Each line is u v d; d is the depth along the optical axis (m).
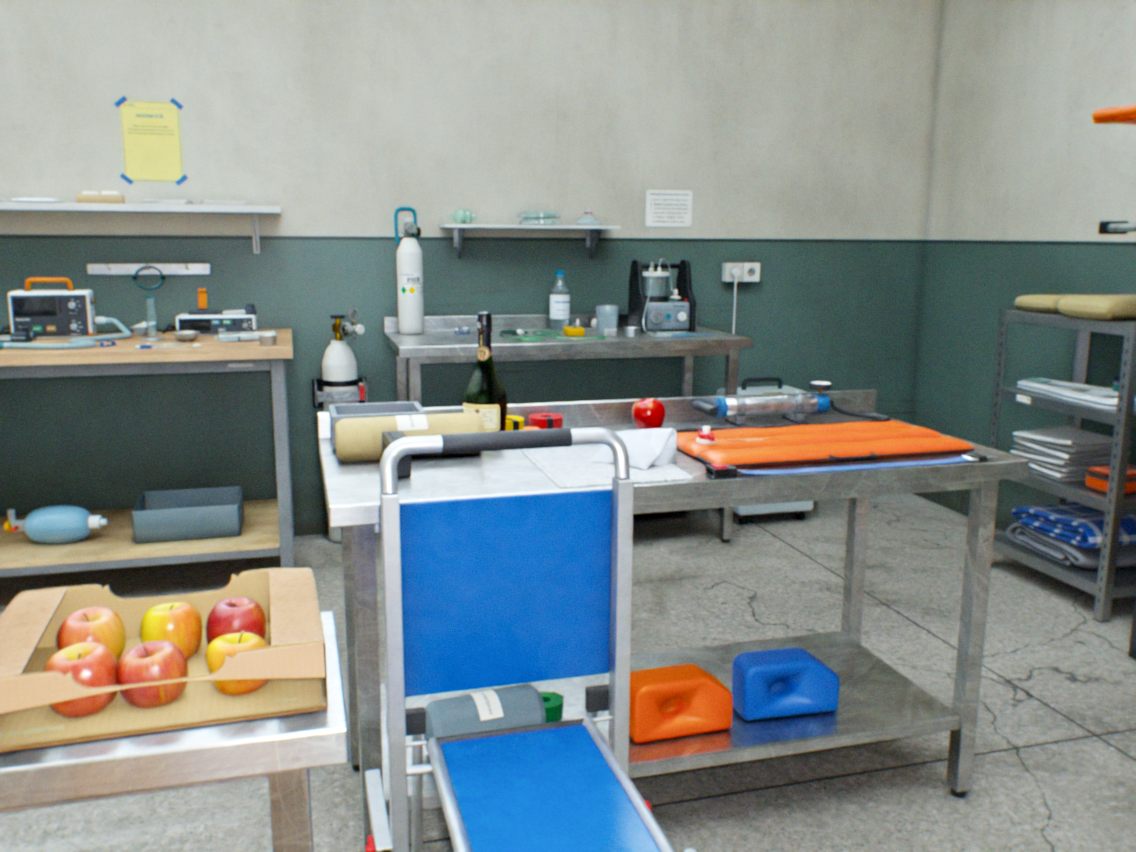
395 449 1.445
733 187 4.443
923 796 2.267
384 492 1.436
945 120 4.570
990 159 4.290
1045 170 3.983
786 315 4.631
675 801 2.240
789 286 4.608
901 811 2.207
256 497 4.116
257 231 3.925
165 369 3.309
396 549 1.447
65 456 3.885
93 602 1.155
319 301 4.042
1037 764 2.408
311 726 0.978
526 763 1.464
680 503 1.935
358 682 1.814
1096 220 3.743
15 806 0.904
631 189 4.316
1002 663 2.979
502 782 1.413
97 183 3.742
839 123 4.528
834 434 2.200
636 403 2.334
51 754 0.923
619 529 1.539
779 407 2.462
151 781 0.934
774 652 2.237
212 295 3.926
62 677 0.926
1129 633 3.212
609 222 4.316
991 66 4.258
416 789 1.593
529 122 4.143
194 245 3.874
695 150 4.363
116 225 3.786
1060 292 3.935
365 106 3.954
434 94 4.018
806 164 4.520
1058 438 3.604
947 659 3.005
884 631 3.216
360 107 3.949
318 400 3.940
